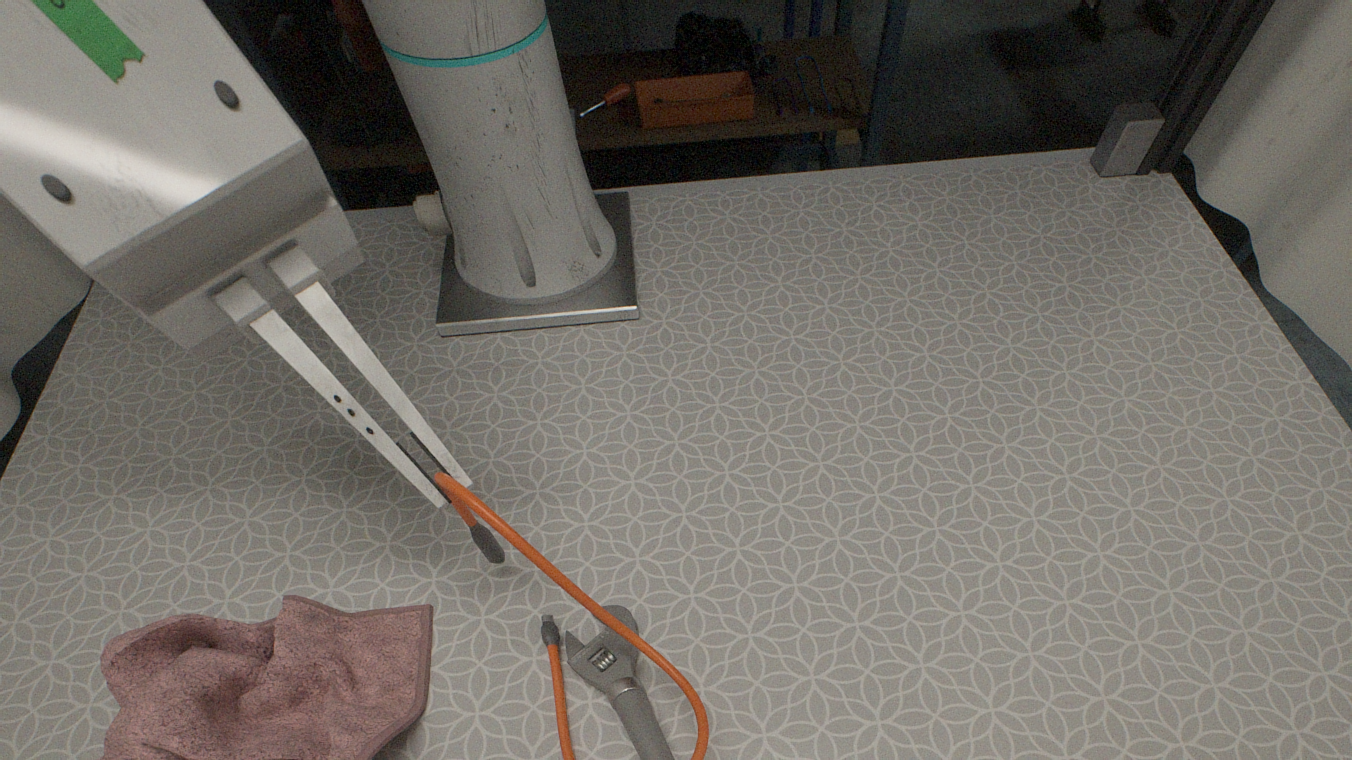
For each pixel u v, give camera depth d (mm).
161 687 241
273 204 178
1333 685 298
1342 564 325
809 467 359
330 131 1383
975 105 2191
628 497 352
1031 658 306
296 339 199
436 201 384
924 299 416
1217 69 410
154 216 160
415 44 289
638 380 390
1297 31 381
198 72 155
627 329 409
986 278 424
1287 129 398
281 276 191
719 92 1395
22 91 144
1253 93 414
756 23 2466
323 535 345
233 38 1111
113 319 423
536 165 345
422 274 436
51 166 149
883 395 381
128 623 324
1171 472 352
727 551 336
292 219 186
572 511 349
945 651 309
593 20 2501
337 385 208
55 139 148
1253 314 404
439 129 324
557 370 395
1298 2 385
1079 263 428
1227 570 325
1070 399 376
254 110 162
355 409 213
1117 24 2409
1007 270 427
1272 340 394
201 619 266
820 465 359
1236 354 389
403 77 308
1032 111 2169
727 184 479
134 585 334
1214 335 397
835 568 330
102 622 325
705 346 401
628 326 410
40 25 142
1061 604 318
